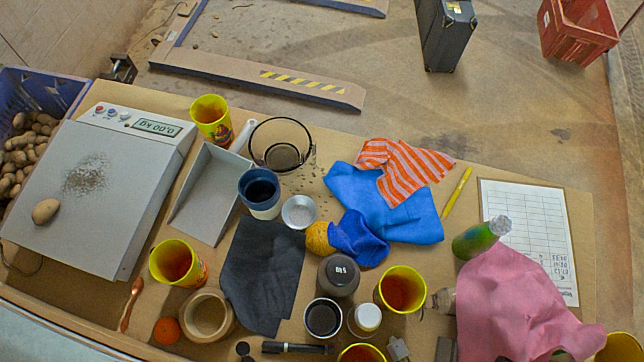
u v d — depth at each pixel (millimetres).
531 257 727
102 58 2038
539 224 759
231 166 814
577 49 2048
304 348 640
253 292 694
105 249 642
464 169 821
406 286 667
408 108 1991
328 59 2142
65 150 733
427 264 725
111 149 735
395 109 1987
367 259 716
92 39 1915
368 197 767
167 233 748
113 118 804
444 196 791
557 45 2070
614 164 1855
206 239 742
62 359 406
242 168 802
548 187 798
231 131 799
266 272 711
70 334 505
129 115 810
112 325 665
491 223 589
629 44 2293
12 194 983
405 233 737
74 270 709
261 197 778
